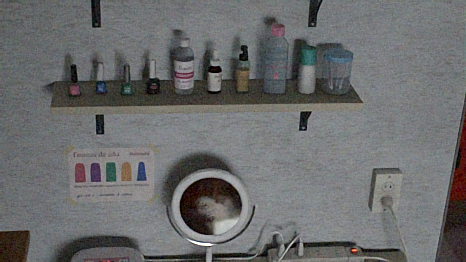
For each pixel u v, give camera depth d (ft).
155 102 5.831
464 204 12.246
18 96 6.145
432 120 6.679
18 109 6.192
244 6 6.045
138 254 6.510
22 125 6.254
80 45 6.025
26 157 6.380
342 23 6.201
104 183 6.565
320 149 6.672
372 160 6.780
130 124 6.362
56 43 5.996
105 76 6.158
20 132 6.278
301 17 6.139
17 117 6.220
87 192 6.583
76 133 6.340
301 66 6.022
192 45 6.132
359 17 6.196
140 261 6.437
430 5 6.223
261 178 6.727
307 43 6.239
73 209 6.640
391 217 7.063
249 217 6.884
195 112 5.841
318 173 6.772
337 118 6.563
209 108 5.840
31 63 6.041
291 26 6.161
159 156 6.519
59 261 6.848
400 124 6.659
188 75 5.899
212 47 6.159
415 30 6.301
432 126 6.704
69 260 6.856
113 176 6.546
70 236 6.752
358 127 6.623
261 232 6.967
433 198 7.027
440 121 6.692
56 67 6.079
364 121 6.605
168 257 6.965
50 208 6.610
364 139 6.681
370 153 6.747
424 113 6.640
